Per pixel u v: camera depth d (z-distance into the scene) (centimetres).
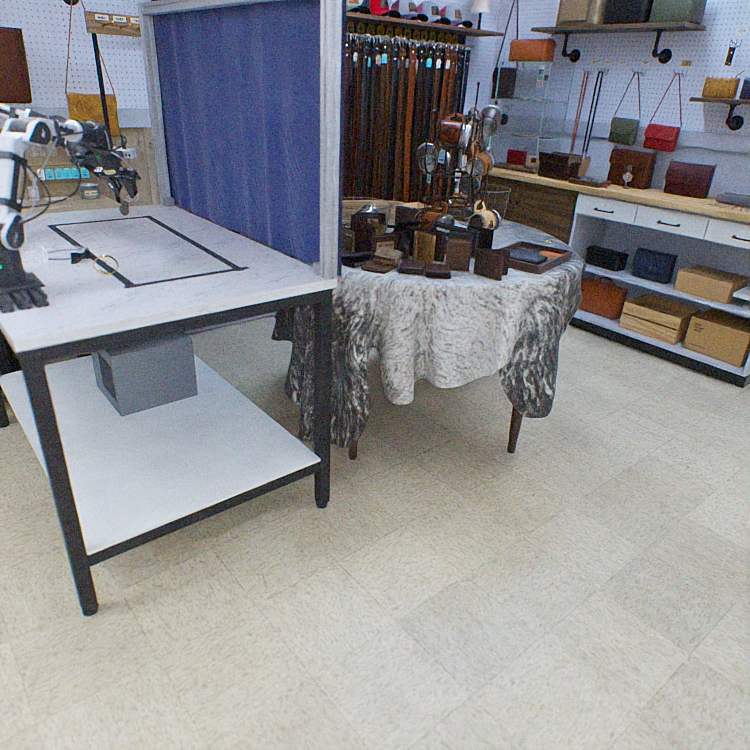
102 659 162.0
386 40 364.0
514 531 216.2
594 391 320.2
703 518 227.8
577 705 156.1
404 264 207.4
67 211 260.5
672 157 361.7
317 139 178.8
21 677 156.2
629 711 155.3
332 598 184.6
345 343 211.8
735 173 337.7
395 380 207.8
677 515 228.7
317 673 161.1
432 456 257.4
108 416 230.9
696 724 152.9
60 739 142.2
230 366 327.6
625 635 177.0
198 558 197.2
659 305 383.8
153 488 192.4
